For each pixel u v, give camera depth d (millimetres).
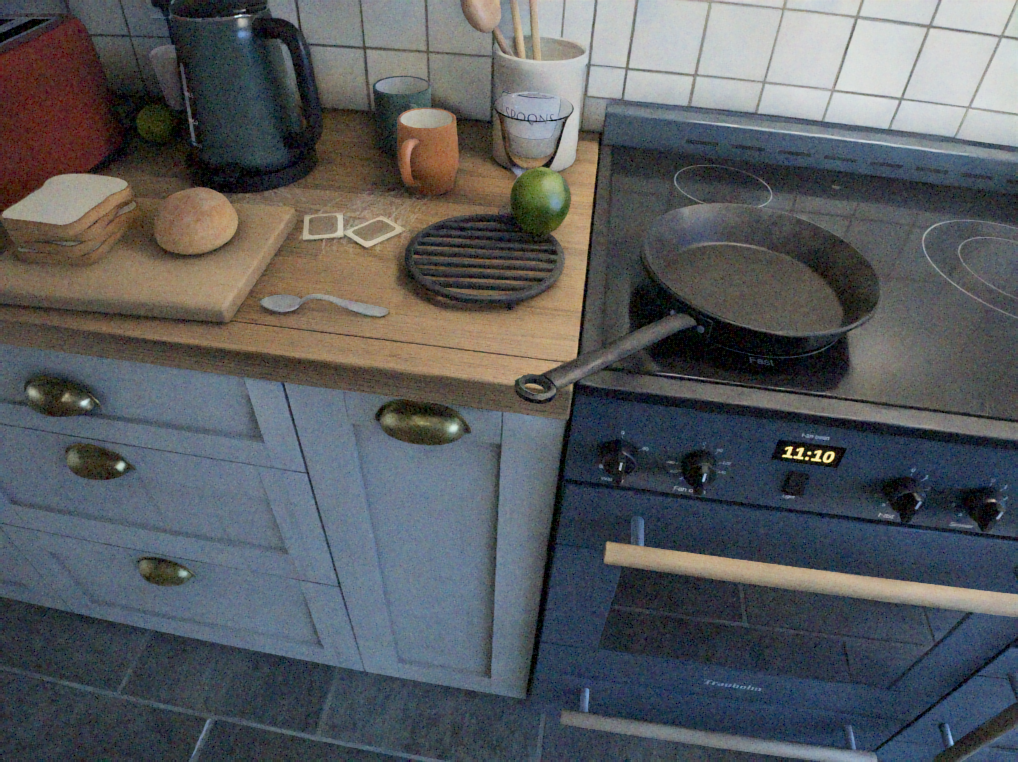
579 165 946
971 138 945
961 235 832
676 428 623
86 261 676
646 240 701
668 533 722
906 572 708
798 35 894
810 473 632
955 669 838
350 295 690
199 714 1212
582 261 754
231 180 798
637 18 913
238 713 1215
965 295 726
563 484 755
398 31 974
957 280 749
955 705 908
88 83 841
